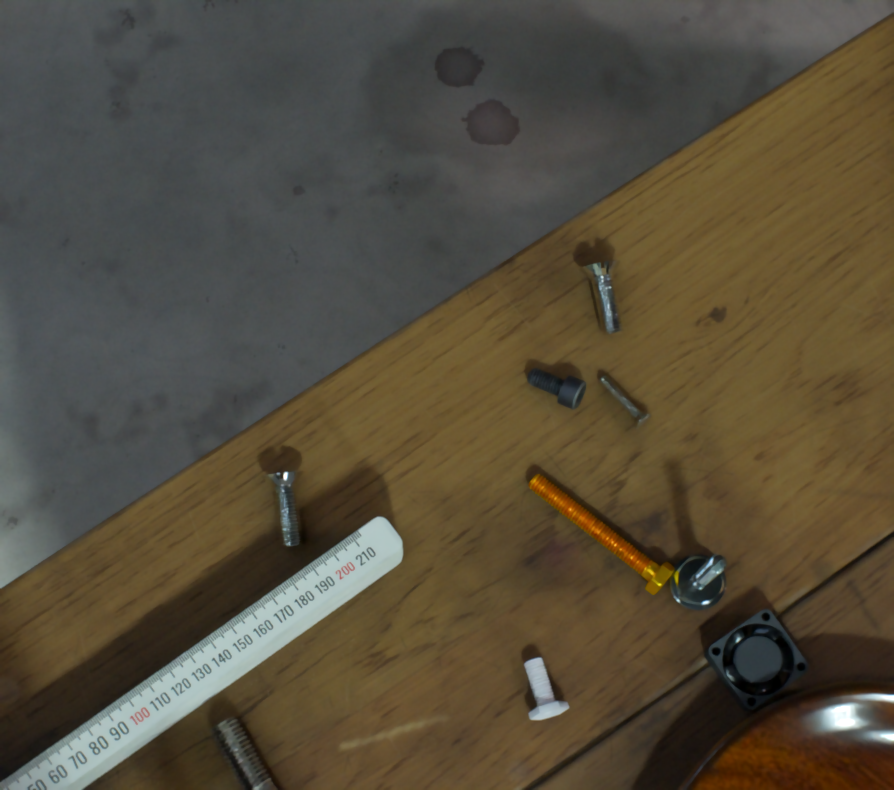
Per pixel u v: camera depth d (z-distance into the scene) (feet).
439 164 5.498
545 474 2.624
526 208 5.469
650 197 2.716
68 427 5.315
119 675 2.557
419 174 5.491
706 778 2.438
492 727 2.545
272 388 5.344
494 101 5.544
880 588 2.589
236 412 5.328
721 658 2.524
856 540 2.606
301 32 5.590
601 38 5.592
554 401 2.647
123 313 5.391
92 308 5.394
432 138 5.516
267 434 2.634
